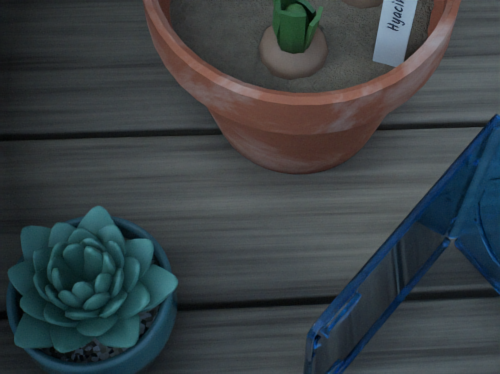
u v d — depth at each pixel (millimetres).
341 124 529
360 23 565
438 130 673
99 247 525
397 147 665
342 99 507
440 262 634
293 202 642
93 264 522
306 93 506
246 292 615
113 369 530
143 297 526
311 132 531
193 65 507
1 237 617
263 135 572
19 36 677
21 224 621
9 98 657
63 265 522
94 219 548
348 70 550
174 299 553
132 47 681
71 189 634
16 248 615
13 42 675
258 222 635
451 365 607
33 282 531
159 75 674
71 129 652
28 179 634
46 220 624
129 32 686
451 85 689
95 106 660
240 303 620
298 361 600
